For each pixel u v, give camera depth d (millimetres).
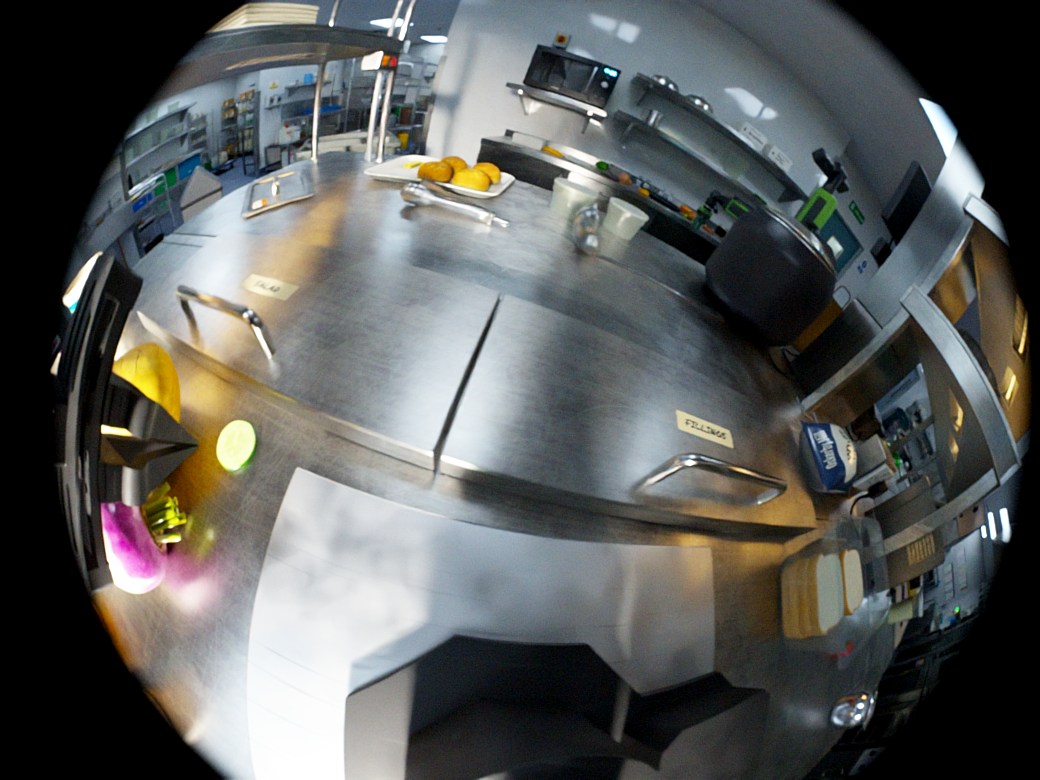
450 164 564
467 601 145
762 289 494
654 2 538
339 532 141
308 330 190
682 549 209
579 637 149
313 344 185
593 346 291
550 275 415
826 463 296
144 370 66
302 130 2380
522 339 262
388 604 128
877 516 333
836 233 1713
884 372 420
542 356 258
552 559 177
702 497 225
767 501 238
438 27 1882
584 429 226
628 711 113
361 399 178
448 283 277
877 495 308
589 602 166
